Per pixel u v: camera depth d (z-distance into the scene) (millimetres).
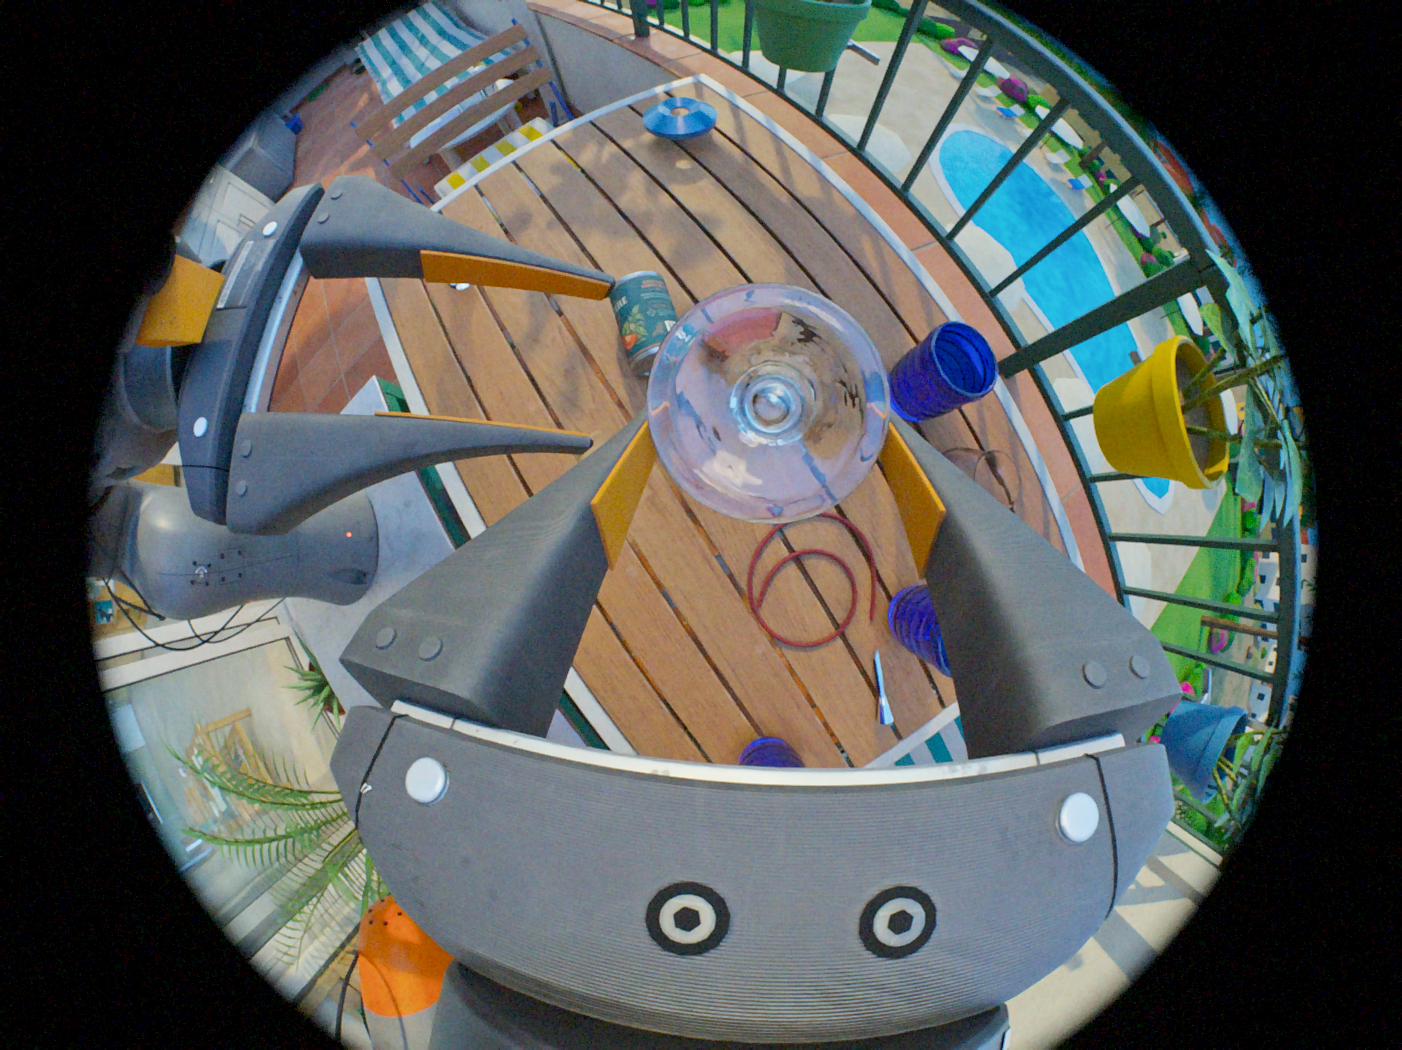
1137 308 245
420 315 464
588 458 104
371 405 594
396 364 469
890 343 456
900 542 467
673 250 455
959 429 459
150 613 194
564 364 465
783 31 230
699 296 458
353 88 1087
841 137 468
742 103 439
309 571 471
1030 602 53
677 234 454
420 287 462
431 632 58
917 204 471
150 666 446
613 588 475
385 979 173
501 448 115
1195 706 289
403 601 64
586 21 513
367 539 580
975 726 56
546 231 456
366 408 594
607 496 94
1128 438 264
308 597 506
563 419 468
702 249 455
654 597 475
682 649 477
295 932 436
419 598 64
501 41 377
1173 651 386
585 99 933
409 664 53
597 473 97
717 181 459
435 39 744
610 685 480
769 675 476
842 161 538
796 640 474
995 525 69
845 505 466
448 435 104
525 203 454
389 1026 121
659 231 454
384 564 605
